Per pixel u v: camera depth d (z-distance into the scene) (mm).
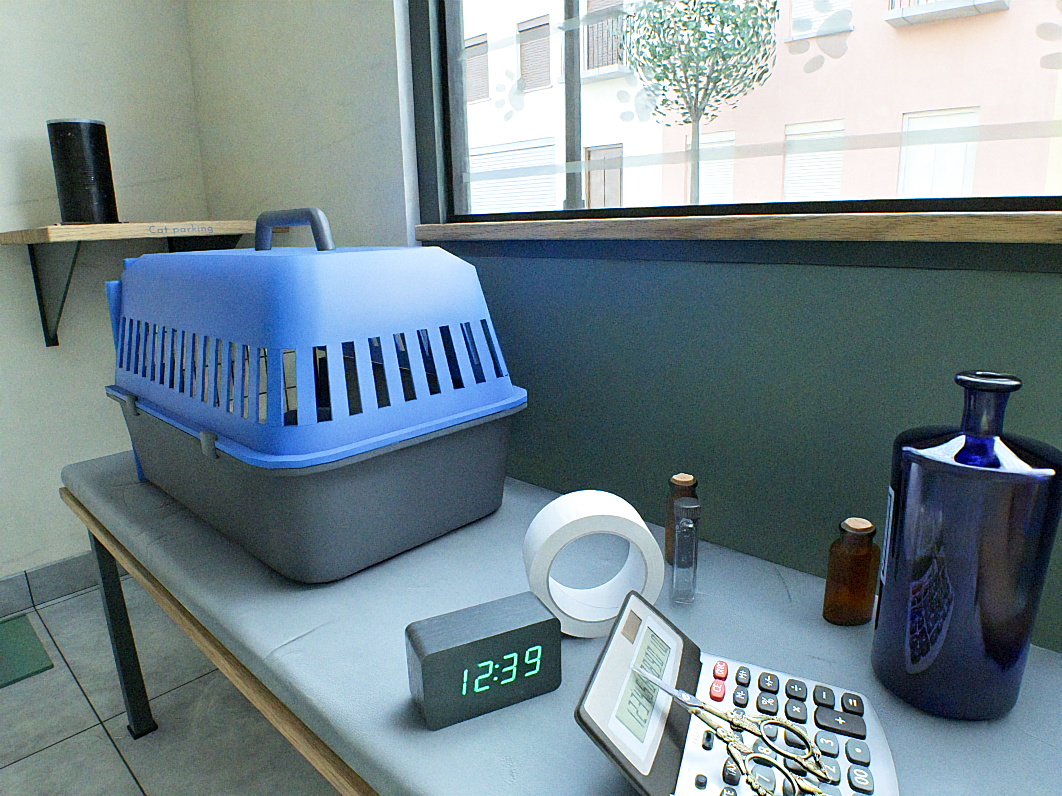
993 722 421
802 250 675
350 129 1119
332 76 1125
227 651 582
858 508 698
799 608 561
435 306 655
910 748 404
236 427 594
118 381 831
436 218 1052
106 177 1261
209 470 671
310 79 1173
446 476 679
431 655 421
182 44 1477
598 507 517
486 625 449
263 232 784
